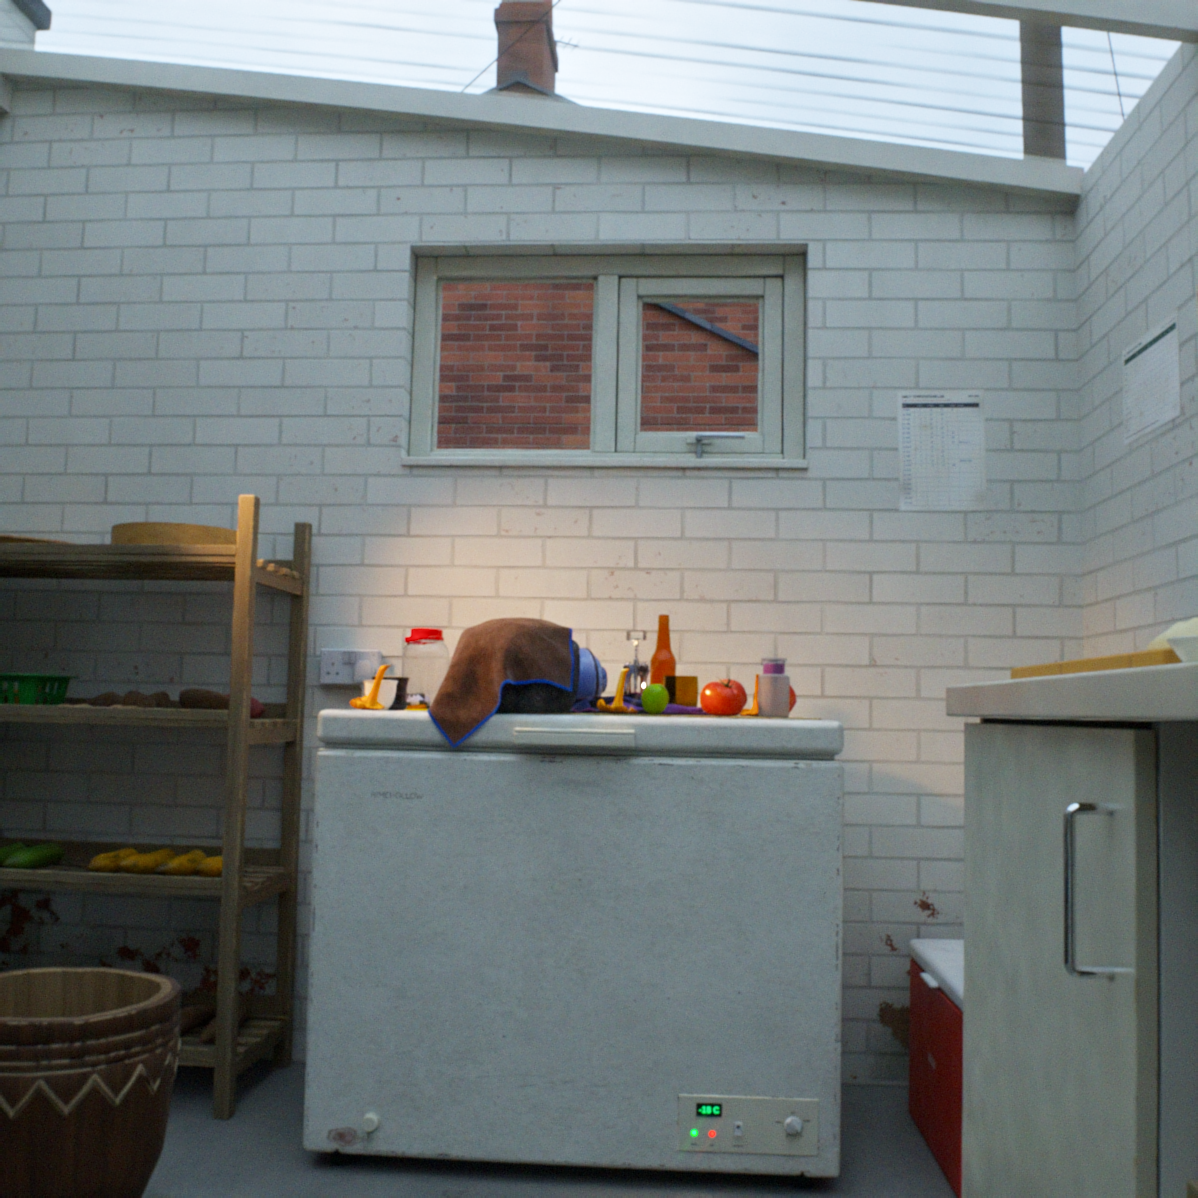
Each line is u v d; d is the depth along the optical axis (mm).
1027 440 2821
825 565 2826
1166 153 2290
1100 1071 947
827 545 2830
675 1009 2113
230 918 2424
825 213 2905
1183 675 756
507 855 2159
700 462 2858
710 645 2827
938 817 2754
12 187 3061
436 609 2880
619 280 3042
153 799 2885
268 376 2964
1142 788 893
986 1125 1294
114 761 2900
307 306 2974
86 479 2972
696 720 2159
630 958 2127
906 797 2764
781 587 2828
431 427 3014
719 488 2860
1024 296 2853
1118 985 914
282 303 2979
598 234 2939
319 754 2201
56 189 3052
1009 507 2809
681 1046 2107
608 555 2864
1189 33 2121
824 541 2831
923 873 2745
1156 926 883
